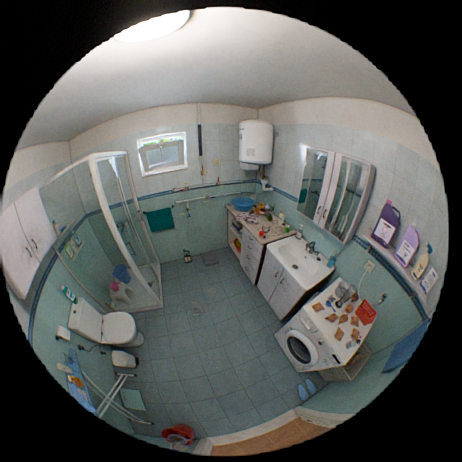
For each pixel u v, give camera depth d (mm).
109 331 812
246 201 2104
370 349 415
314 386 545
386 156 352
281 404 490
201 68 442
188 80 593
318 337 618
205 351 1143
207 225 2214
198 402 590
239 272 2131
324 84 374
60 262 664
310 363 600
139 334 1112
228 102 1211
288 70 373
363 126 416
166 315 1497
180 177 1656
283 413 366
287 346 931
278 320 1425
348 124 531
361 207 616
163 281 1962
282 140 1299
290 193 1471
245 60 350
